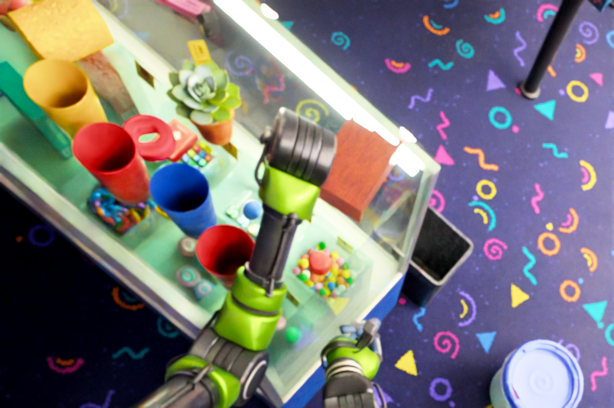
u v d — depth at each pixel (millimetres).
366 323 693
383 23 2099
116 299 1672
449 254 1797
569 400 1733
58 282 1639
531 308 2035
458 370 1916
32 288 1618
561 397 1735
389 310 1770
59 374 1595
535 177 2148
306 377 1382
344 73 2016
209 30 919
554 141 2203
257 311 706
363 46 2058
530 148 2167
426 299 1804
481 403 1915
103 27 836
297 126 580
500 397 1798
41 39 794
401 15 2127
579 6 1793
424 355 1894
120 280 1332
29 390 1568
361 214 916
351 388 673
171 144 864
